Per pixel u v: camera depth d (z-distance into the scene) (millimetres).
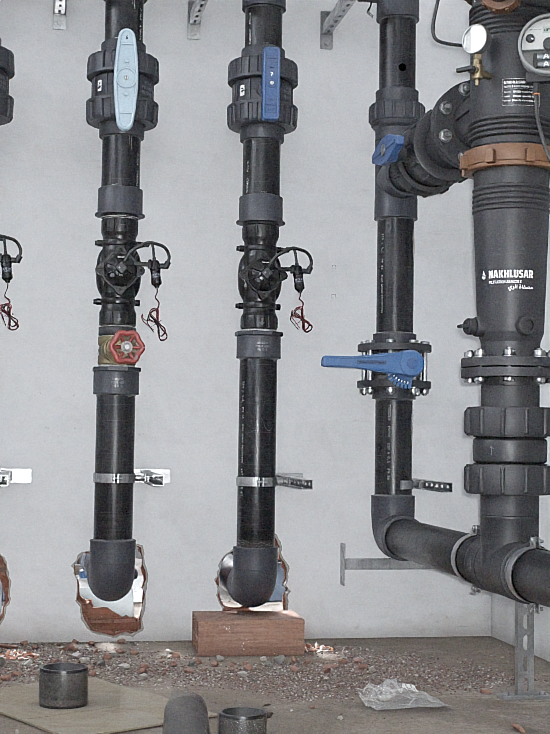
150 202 3906
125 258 3577
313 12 4033
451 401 4053
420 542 3341
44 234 3841
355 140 4038
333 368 3987
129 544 3596
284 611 3794
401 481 3727
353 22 4056
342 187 4022
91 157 3879
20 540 3783
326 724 2752
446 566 3142
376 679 3277
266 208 3702
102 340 3632
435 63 4100
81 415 3834
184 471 3884
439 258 4070
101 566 3574
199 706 2527
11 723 2717
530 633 3078
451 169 3352
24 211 3833
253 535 3658
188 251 3920
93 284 3861
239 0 3990
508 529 2803
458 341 4067
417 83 4086
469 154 2875
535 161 2809
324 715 2841
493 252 2836
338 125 4030
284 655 3612
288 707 2920
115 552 3572
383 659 3576
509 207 2821
